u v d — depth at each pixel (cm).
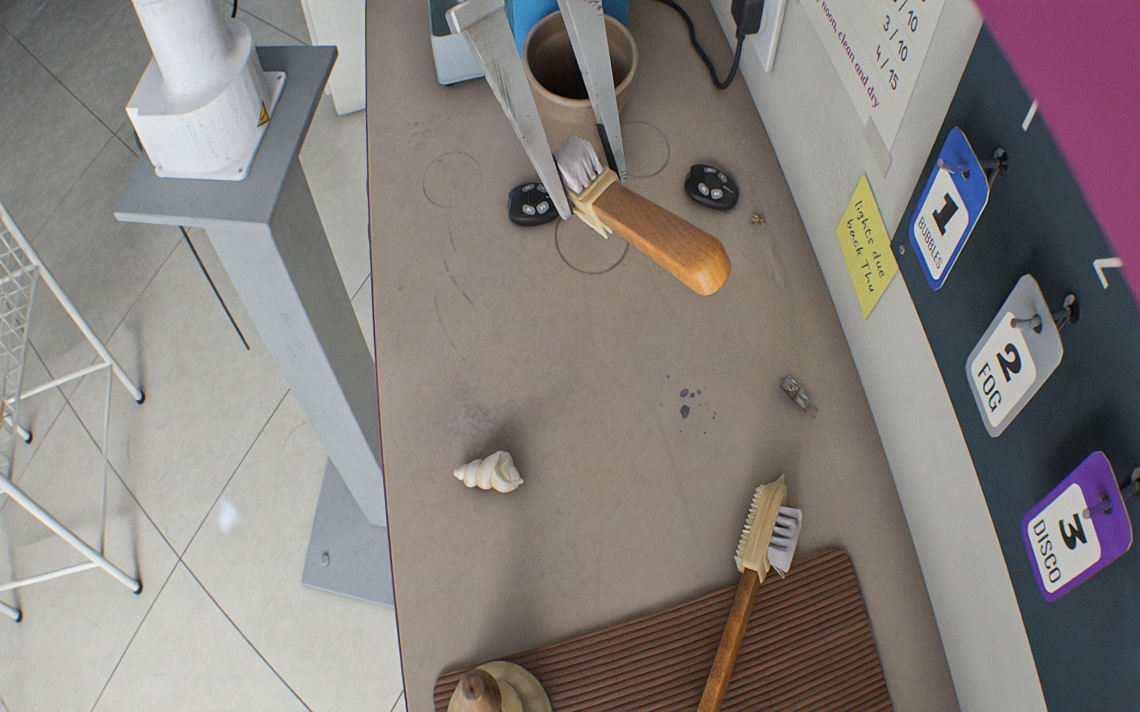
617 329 63.2
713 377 61.3
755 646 51.3
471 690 35.0
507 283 65.2
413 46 79.3
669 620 52.2
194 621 137.6
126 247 180.7
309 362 96.8
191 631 136.7
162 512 147.9
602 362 61.8
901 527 55.4
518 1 66.8
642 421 59.5
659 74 77.1
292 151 68.1
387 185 70.2
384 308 64.0
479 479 55.4
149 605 138.4
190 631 136.6
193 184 66.6
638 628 52.0
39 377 162.3
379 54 78.8
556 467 57.8
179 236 181.9
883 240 53.5
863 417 59.7
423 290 64.9
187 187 66.5
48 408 158.3
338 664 135.7
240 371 163.9
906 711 49.0
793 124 66.8
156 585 140.4
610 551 54.9
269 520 148.3
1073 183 30.5
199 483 151.3
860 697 49.3
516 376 61.2
